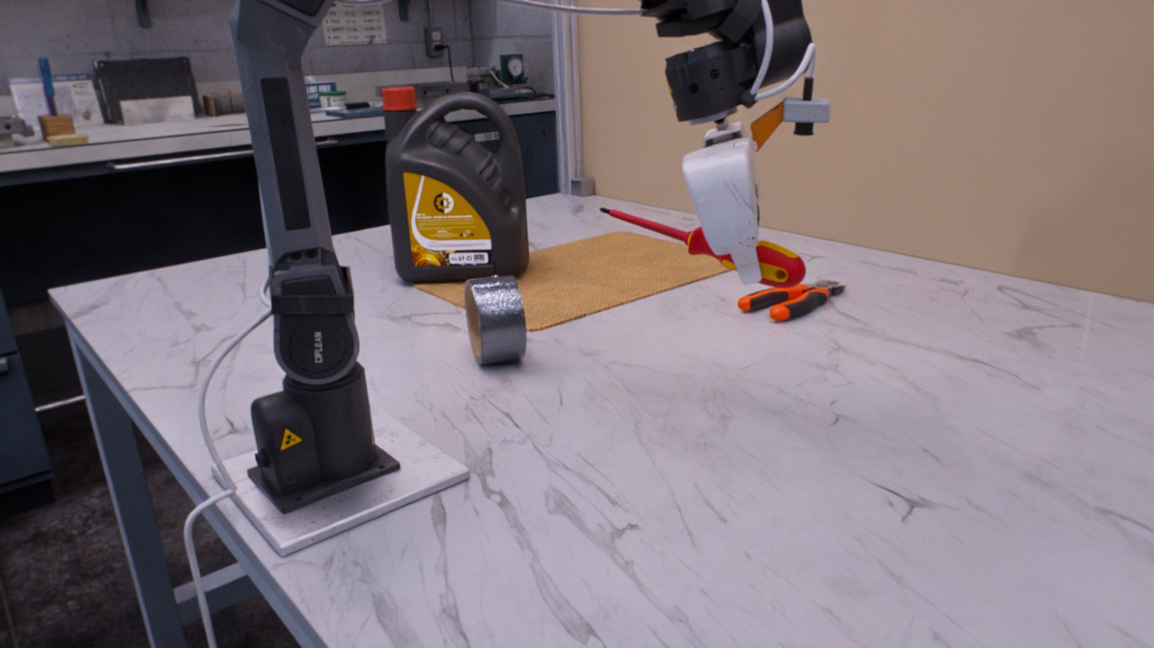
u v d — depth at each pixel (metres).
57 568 1.903
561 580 0.547
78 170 1.998
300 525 0.601
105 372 0.964
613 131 1.707
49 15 2.387
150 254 2.672
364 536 0.602
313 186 0.586
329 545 0.593
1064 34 1.027
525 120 2.794
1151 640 0.477
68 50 2.437
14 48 2.352
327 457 0.643
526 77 2.909
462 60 3.295
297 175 0.578
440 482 0.655
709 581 0.541
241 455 0.705
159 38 2.584
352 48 2.993
